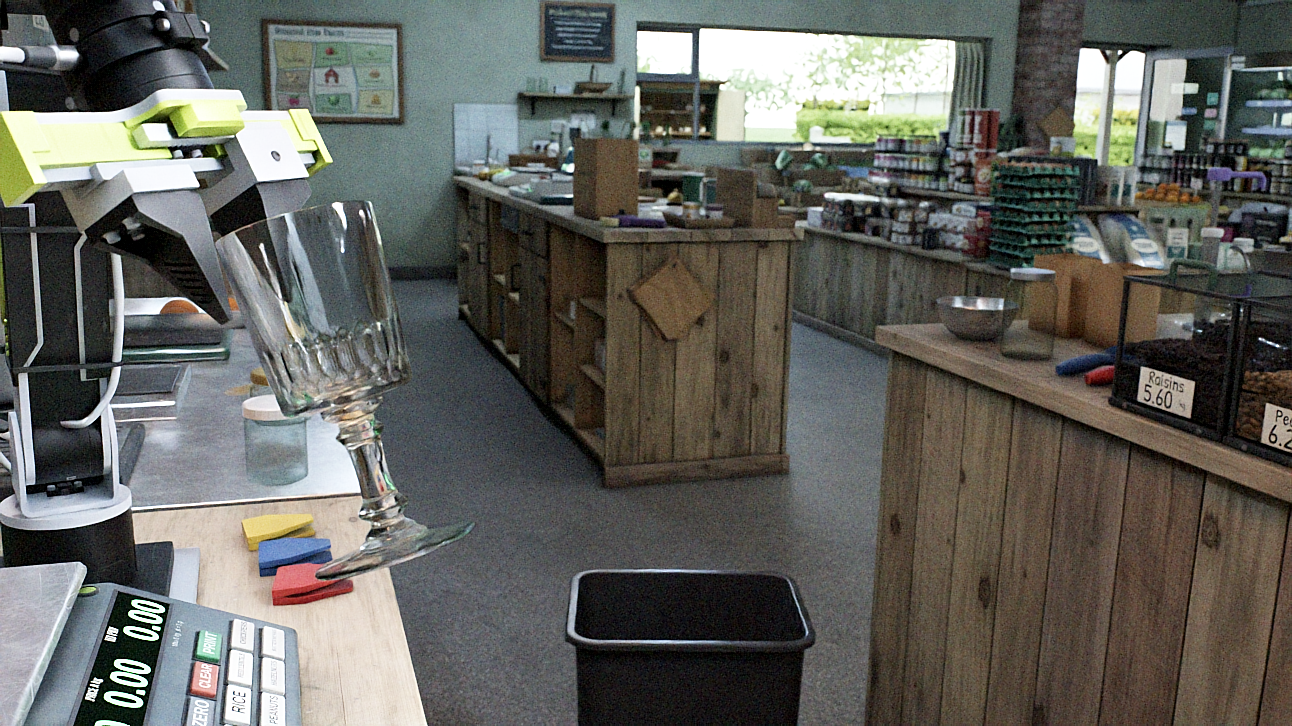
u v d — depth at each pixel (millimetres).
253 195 547
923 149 6710
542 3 8965
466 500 3881
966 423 2008
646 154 9173
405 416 4954
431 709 2504
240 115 534
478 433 4708
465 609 3020
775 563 3375
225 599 925
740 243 4012
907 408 2199
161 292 3733
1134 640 1623
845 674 2699
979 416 1969
